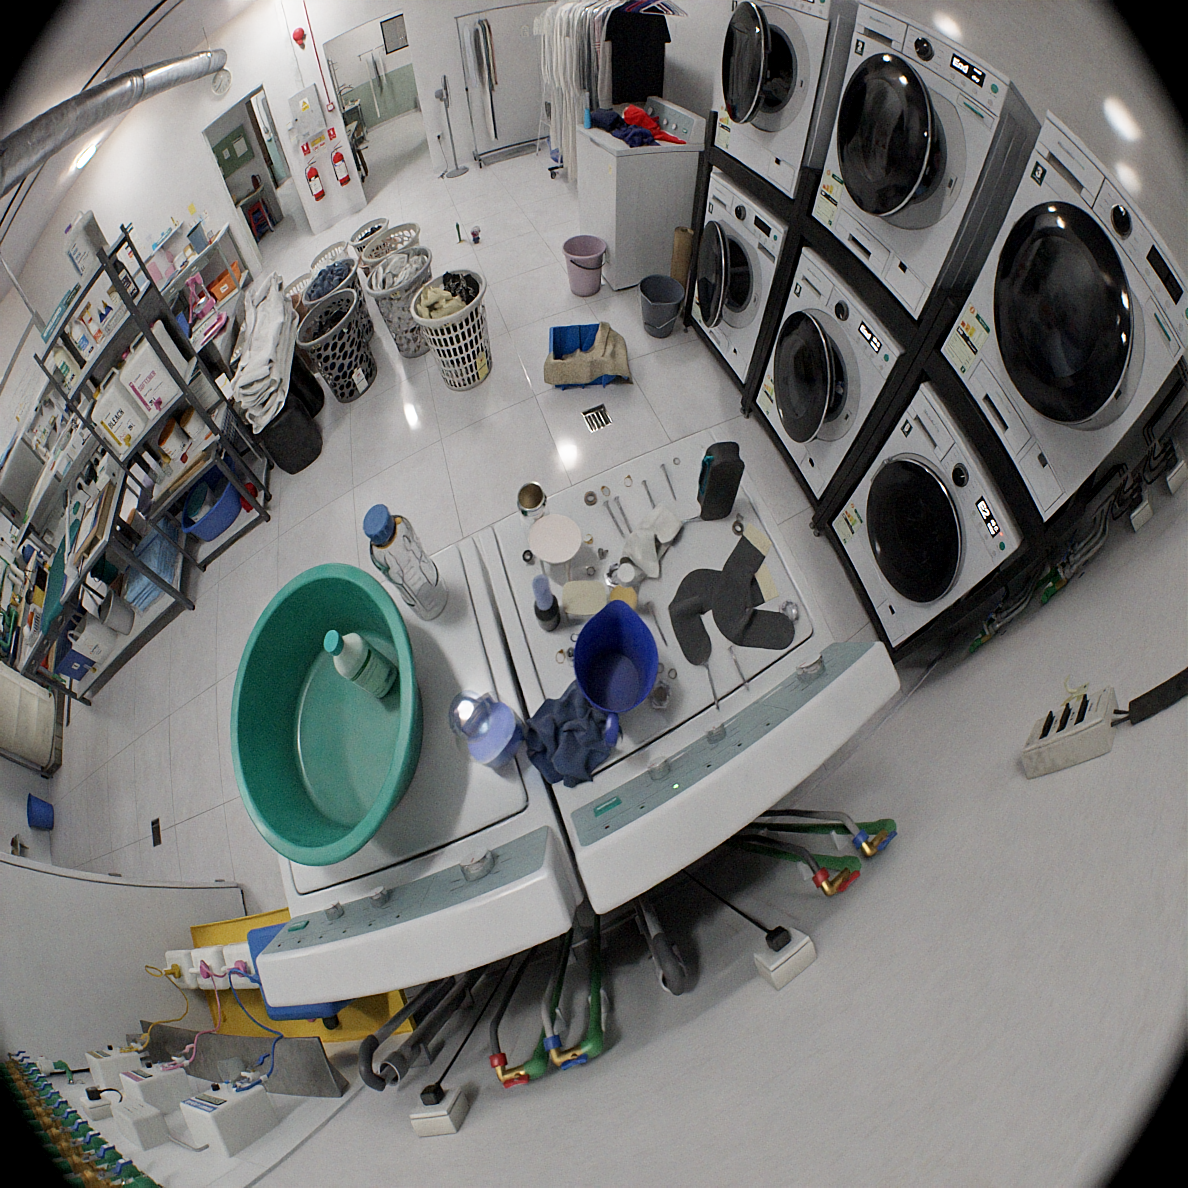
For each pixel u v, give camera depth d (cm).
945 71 39.0
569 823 70.7
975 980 20.9
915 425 114.4
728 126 134.4
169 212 215.0
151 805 143.9
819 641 80.8
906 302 98.4
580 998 84.4
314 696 79.0
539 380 237.7
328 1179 23.8
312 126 268.3
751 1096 30.5
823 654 76.9
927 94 44.3
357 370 228.9
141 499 185.3
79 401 229.9
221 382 281.0
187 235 234.0
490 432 224.2
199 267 269.2
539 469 213.5
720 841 54.7
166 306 111.4
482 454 218.8
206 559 197.8
